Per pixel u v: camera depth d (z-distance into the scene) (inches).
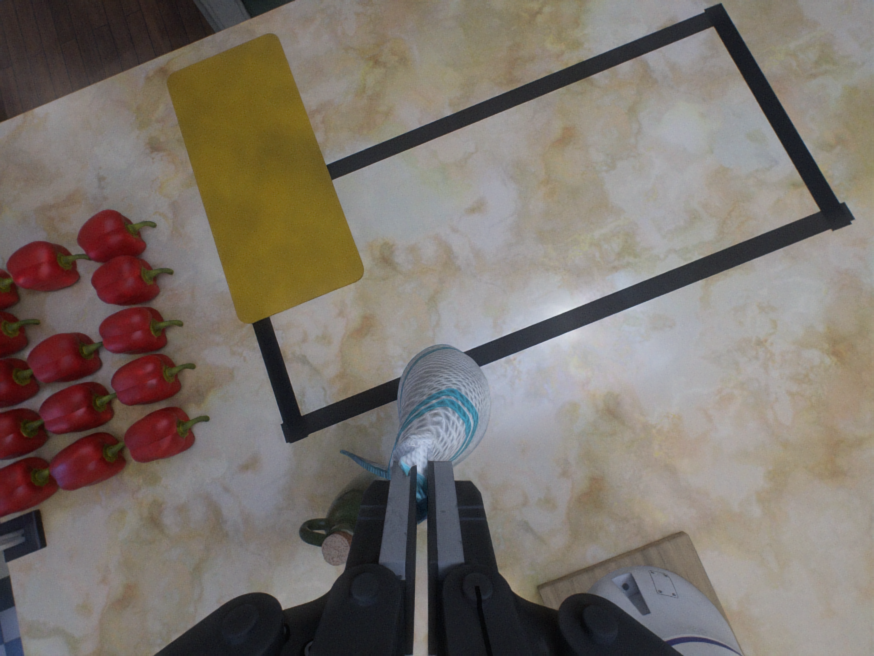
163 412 21.79
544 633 2.47
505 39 26.21
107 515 23.61
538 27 26.15
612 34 25.65
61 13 64.41
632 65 25.22
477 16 26.63
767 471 21.14
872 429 21.04
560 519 21.60
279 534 22.66
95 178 27.12
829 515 20.61
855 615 19.86
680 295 22.86
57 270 24.24
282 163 26.02
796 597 20.18
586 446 22.05
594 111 24.96
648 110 24.68
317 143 26.03
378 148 25.76
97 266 26.11
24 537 23.31
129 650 22.37
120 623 22.63
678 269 23.08
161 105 27.57
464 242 24.36
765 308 22.39
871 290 22.08
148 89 27.85
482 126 25.41
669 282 23.01
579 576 20.64
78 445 21.50
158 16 62.79
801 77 24.22
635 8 25.79
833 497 20.72
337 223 25.08
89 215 26.73
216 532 22.96
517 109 25.40
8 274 25.71
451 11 26.85
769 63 24.51
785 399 21.60
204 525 23.07
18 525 23.47
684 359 22.32
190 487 23.46
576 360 22.78
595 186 24.23
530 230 24.14
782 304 22.34
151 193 26.60
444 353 12.64
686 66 24.92
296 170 25.86
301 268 24.82
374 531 3.32
